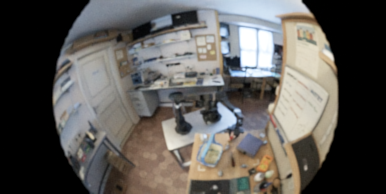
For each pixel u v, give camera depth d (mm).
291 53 361
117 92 1751
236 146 734
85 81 852
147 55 2134
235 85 2451
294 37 274
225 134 871
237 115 729
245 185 408
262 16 1345
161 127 2121
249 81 2956
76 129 519
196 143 827
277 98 617
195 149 772
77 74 592
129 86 2062
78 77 625
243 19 1752
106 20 622
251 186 386
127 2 518
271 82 2429
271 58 2398
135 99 2027
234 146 739
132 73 1983
